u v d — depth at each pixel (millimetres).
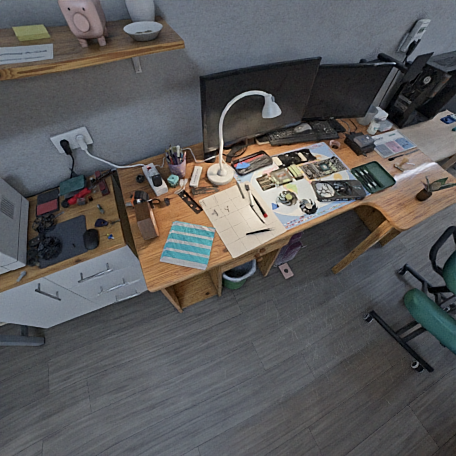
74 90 749
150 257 830
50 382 1175
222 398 1182
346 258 1408
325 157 1139
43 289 909
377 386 1214
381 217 1637
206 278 1486
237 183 1012
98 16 487
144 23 570
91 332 1333
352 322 1413
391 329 1291
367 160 1150
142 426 1093
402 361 1284
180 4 681
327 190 1021
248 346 1337
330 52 1059
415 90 1484
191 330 1377
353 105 1159
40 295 936
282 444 1071
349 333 1377
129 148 1062
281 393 1199
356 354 1308
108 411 1120
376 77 1032
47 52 505
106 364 1243
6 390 1150
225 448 1058
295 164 1098
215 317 1424
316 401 1176
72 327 1339
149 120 990
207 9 721
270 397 1188
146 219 762
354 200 998
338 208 972
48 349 1263
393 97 1493
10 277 781
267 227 906
